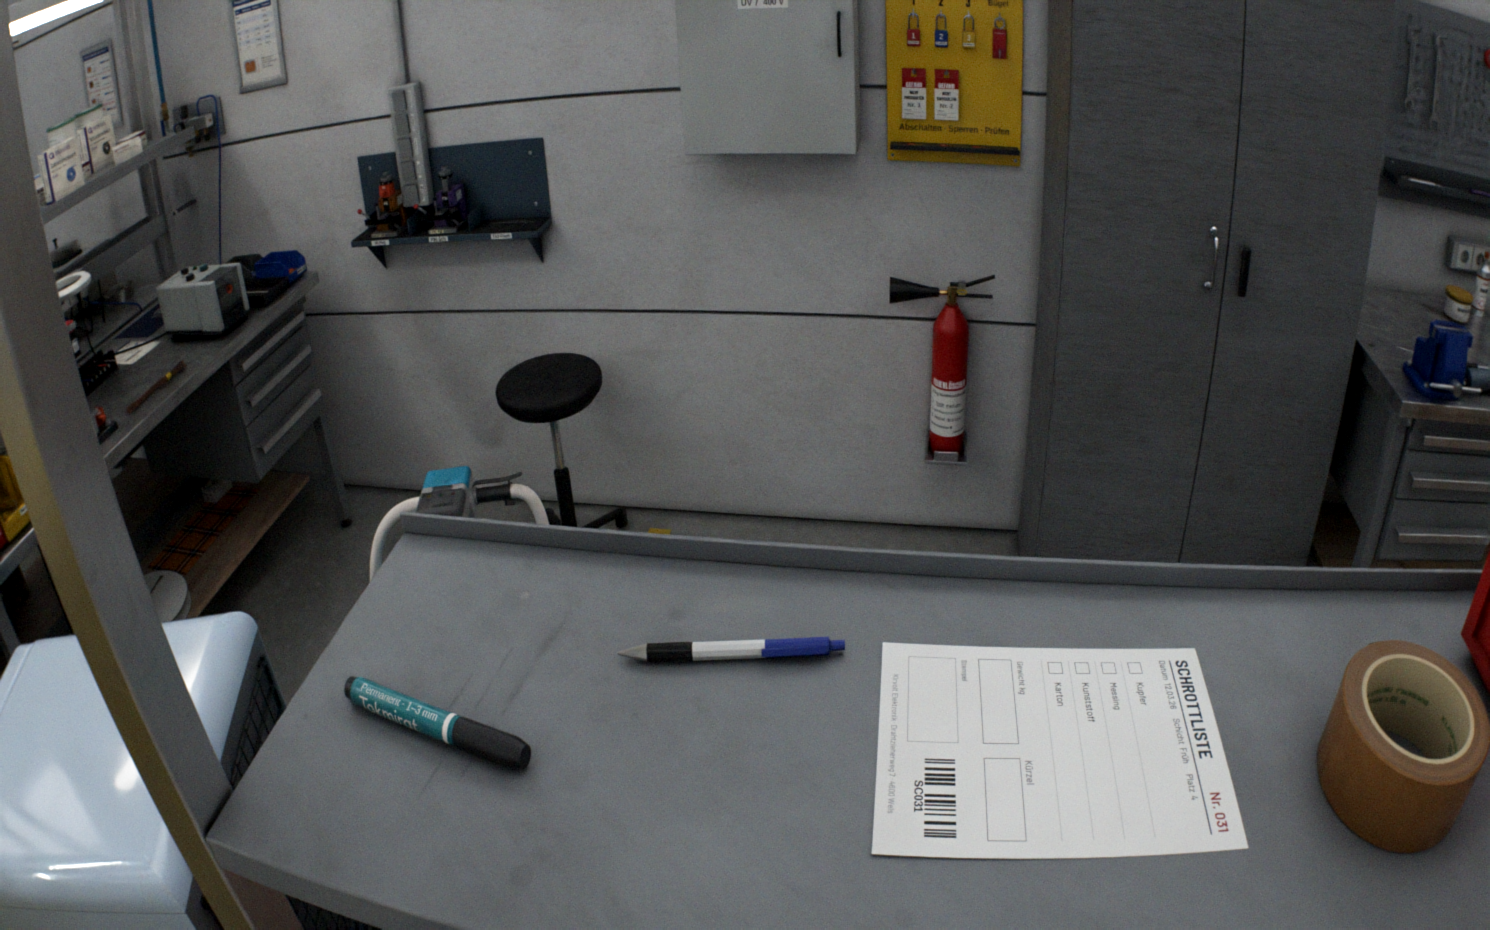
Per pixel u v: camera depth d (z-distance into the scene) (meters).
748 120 2.515
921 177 2.658
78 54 2.938
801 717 0.529
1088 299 2.230
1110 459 2.406
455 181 2.928
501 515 3.373
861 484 3.145
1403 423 1.924
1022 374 2.862
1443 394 1.844
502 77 2.748
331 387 3.400
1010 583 0.612
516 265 3.028
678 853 0.456
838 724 0.523
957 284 2.690
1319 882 0.387
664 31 2.604
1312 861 0.398
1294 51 1.833
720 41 2.430
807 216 2.778
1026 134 2.537
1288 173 1.966
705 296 2.955
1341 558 2.496
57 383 0.350
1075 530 2.520
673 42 2.614
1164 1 1.869
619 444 3.257
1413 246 2.366
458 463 3.432
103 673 0.405
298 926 0.543
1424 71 2.109
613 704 0.545
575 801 0.486
